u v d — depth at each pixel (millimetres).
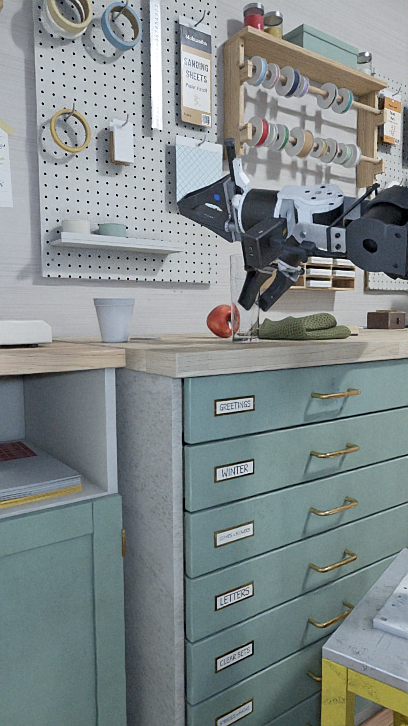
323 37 1541
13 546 732
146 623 872
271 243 583
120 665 848
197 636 801
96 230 1263
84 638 815
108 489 832
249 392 823
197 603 795
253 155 1554
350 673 671
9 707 754
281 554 893
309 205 586
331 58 1572
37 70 1154
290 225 647
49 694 788
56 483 807
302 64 1557
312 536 943
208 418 780
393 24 1877
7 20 1133
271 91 1575
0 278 1166
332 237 575
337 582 987
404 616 740
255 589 864
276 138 1453
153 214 1349
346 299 1845
